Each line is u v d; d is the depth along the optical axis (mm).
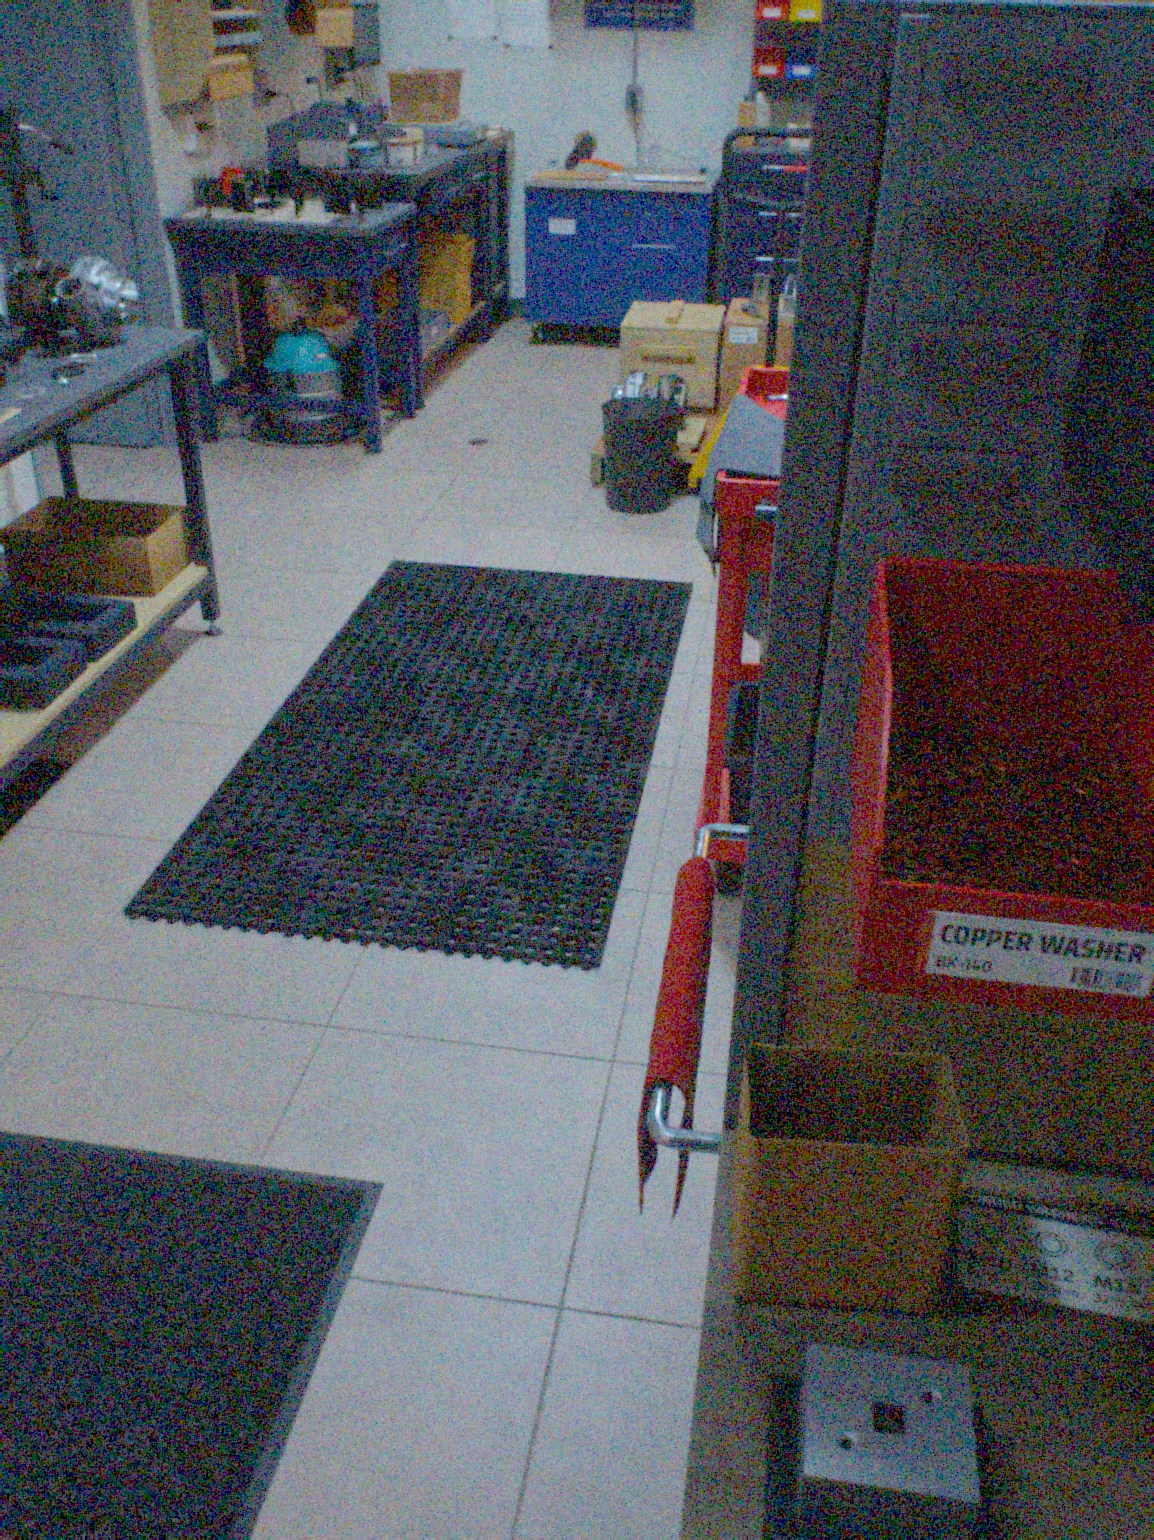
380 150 5562
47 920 2576
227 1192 2002
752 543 2286
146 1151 2075
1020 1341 763
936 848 604
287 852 2774
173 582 3490
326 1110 2158
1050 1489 688
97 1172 2032
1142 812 648
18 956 2481
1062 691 681
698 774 3086
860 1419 660
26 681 2851
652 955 2512
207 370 5062
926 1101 794
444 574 4056
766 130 3862
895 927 543
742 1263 765
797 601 713
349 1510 1597
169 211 4831
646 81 6521
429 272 6011
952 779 663
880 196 594
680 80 6496
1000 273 600
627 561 4203
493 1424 1695
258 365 5506
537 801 2950
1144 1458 704
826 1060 784
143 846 2798
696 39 6400
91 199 4681
